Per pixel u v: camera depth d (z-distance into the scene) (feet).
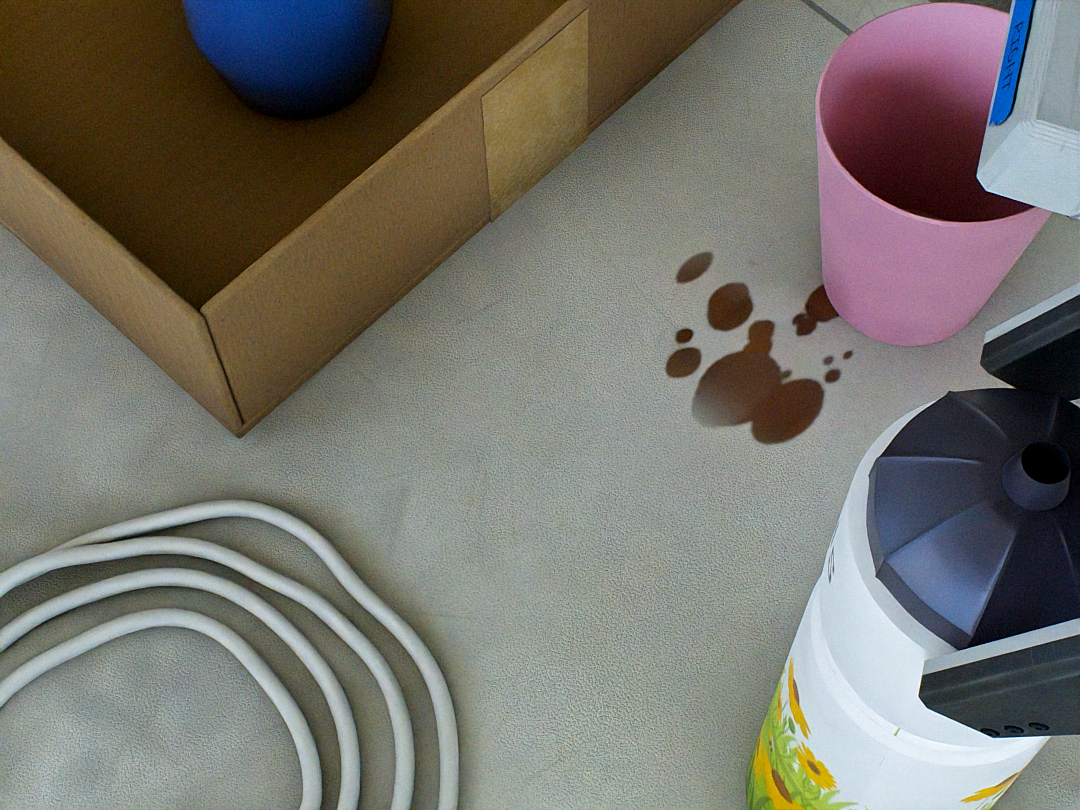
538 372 1.952
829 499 1.878
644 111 2.107
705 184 2.059
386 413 1.933
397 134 2.074
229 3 1.891
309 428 1.926
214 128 2.082
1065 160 0.694
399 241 1.903
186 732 1.776
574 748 1.762
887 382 1.939
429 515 1.877
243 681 1.799
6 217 1.999
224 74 2.009
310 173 2.052
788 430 1.913
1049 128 0.684
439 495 1.887
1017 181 0.714
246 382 1.848
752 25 2.161
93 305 1.986
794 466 1.895
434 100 2.095
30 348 1.976
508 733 1.770
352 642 1.798
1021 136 0.690
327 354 1.947
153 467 1.908
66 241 1.860
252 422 1.914
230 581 1.832
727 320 1.975
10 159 1.793
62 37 2.145
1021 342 1.173
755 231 2.029
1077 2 0.705
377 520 1.876
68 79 2.117
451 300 1.995
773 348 1.960
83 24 2.153
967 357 1.951
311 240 1.763
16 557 1.864
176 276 1.992
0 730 1.781
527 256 2.020
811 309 1.980
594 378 1.947
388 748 1.765
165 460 1.912
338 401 1.940
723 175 2.064
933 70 1.854
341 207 1.766
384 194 1.814
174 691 1.796
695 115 2.103
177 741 1.772
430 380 1.950
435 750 1.763
